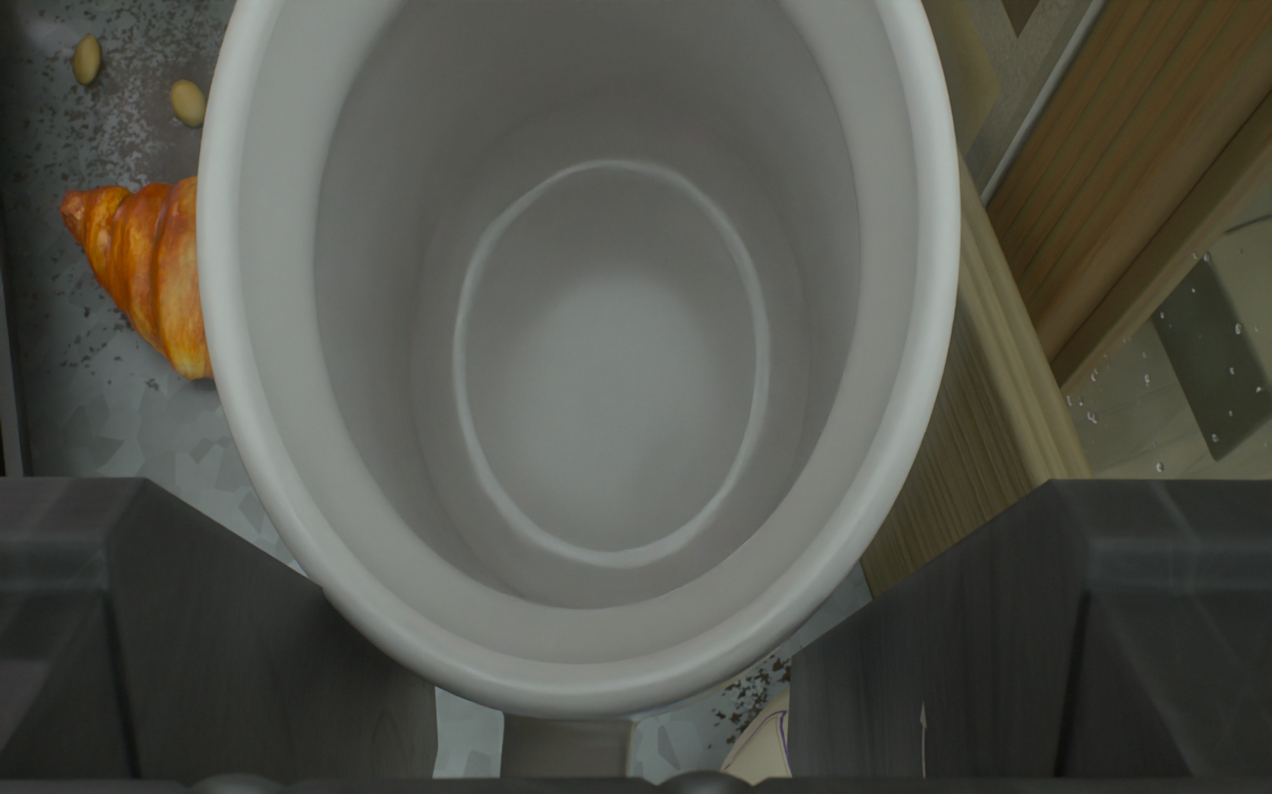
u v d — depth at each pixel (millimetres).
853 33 98
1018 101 372
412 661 89
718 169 207
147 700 57
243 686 71
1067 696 55
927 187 91
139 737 56
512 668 89
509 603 100
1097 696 52
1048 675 57
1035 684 59
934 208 91
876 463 90
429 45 151
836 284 172
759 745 323
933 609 78
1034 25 357
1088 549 53
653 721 433
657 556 206
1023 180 392
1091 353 410
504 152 205
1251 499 56
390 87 149
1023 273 403
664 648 90
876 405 94
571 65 186
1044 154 379
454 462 205
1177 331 569
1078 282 377
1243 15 289
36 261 466
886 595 92
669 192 210
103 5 513
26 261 466
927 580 79
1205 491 56
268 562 76
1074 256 374
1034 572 59
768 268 207
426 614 91
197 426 451
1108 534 53
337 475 97
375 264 171
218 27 516
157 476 442
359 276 163
